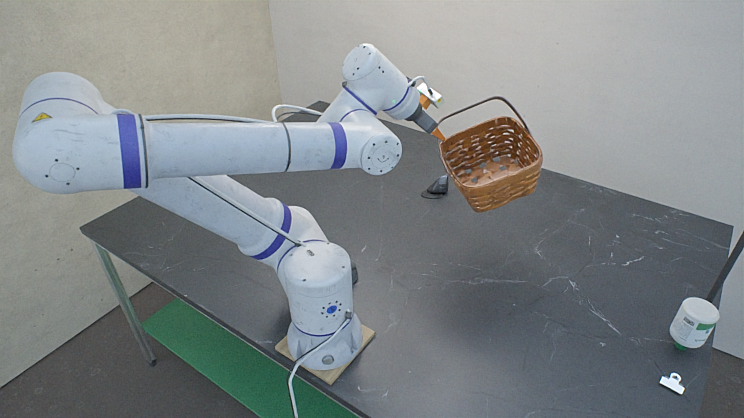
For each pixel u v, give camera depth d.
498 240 1.662
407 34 2.298
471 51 2.166
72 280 2.222
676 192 1.987
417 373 1.243
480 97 2.255
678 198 1.995
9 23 1.714
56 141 0.746
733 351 2.201
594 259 1.583
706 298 1.353
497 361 1.271
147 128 0.826
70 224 2.131
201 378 2.144
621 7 1.766
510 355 1.286
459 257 1.594
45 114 0.771
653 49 1.777
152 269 1.557
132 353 2.253
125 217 1.777
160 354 2.248
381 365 1.263
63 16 1.849
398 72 1.151
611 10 1.788
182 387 2.109
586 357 1.279
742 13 1.587
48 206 2.027
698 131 1.831
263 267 1.561
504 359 1.276
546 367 1.255
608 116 1.983
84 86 0.914
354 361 1.274
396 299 1.448
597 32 1.850
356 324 1.279
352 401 1.182
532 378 1.230
